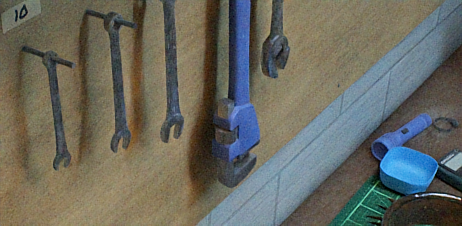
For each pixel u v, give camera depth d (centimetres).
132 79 112.0
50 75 92.8
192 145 130.7
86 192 113.3
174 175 129.8
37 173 103.8
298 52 147.5
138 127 117.3
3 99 94.3
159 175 126.3
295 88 151.9
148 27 110.6
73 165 108.9
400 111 203.8
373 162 189.8
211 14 121.3
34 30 94.2
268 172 161.2
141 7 107.9
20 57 94.0
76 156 108.7
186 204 136.1
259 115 144.7
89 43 102.4
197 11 118.2
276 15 127.2
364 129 193.2
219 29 124.5
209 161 136.8
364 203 179.6
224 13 123.9
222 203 150.8
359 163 189.3
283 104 150.5
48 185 106.3
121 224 123.1
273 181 164.5
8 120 96.2
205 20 120.6
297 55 147.7
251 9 129.6
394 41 181.6
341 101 176.5
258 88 140.8
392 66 192.4
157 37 113.0
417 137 196.9
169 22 106.3
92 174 112.9
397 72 196.4
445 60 220.5
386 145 187.6
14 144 98.5
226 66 130.0
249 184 156.6
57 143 97.5
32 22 93.5
